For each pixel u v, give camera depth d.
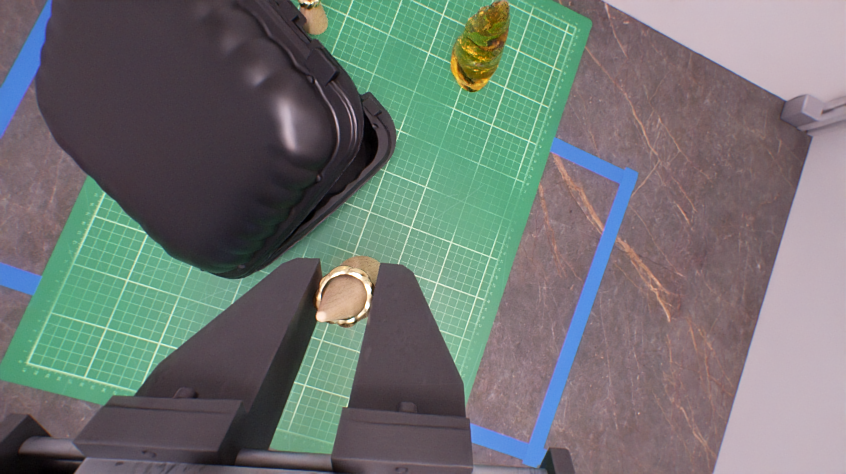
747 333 0.485
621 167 0.462
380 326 0.128
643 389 0.456
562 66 0.449
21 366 0.343
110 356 0.356
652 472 0.455
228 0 0.218
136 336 0.360
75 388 0.350
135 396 0.095
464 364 0.415
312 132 0.226
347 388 0.393
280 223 0.280
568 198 0.448
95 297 0.355
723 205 0.486
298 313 0.135
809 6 0.385
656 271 0.465
